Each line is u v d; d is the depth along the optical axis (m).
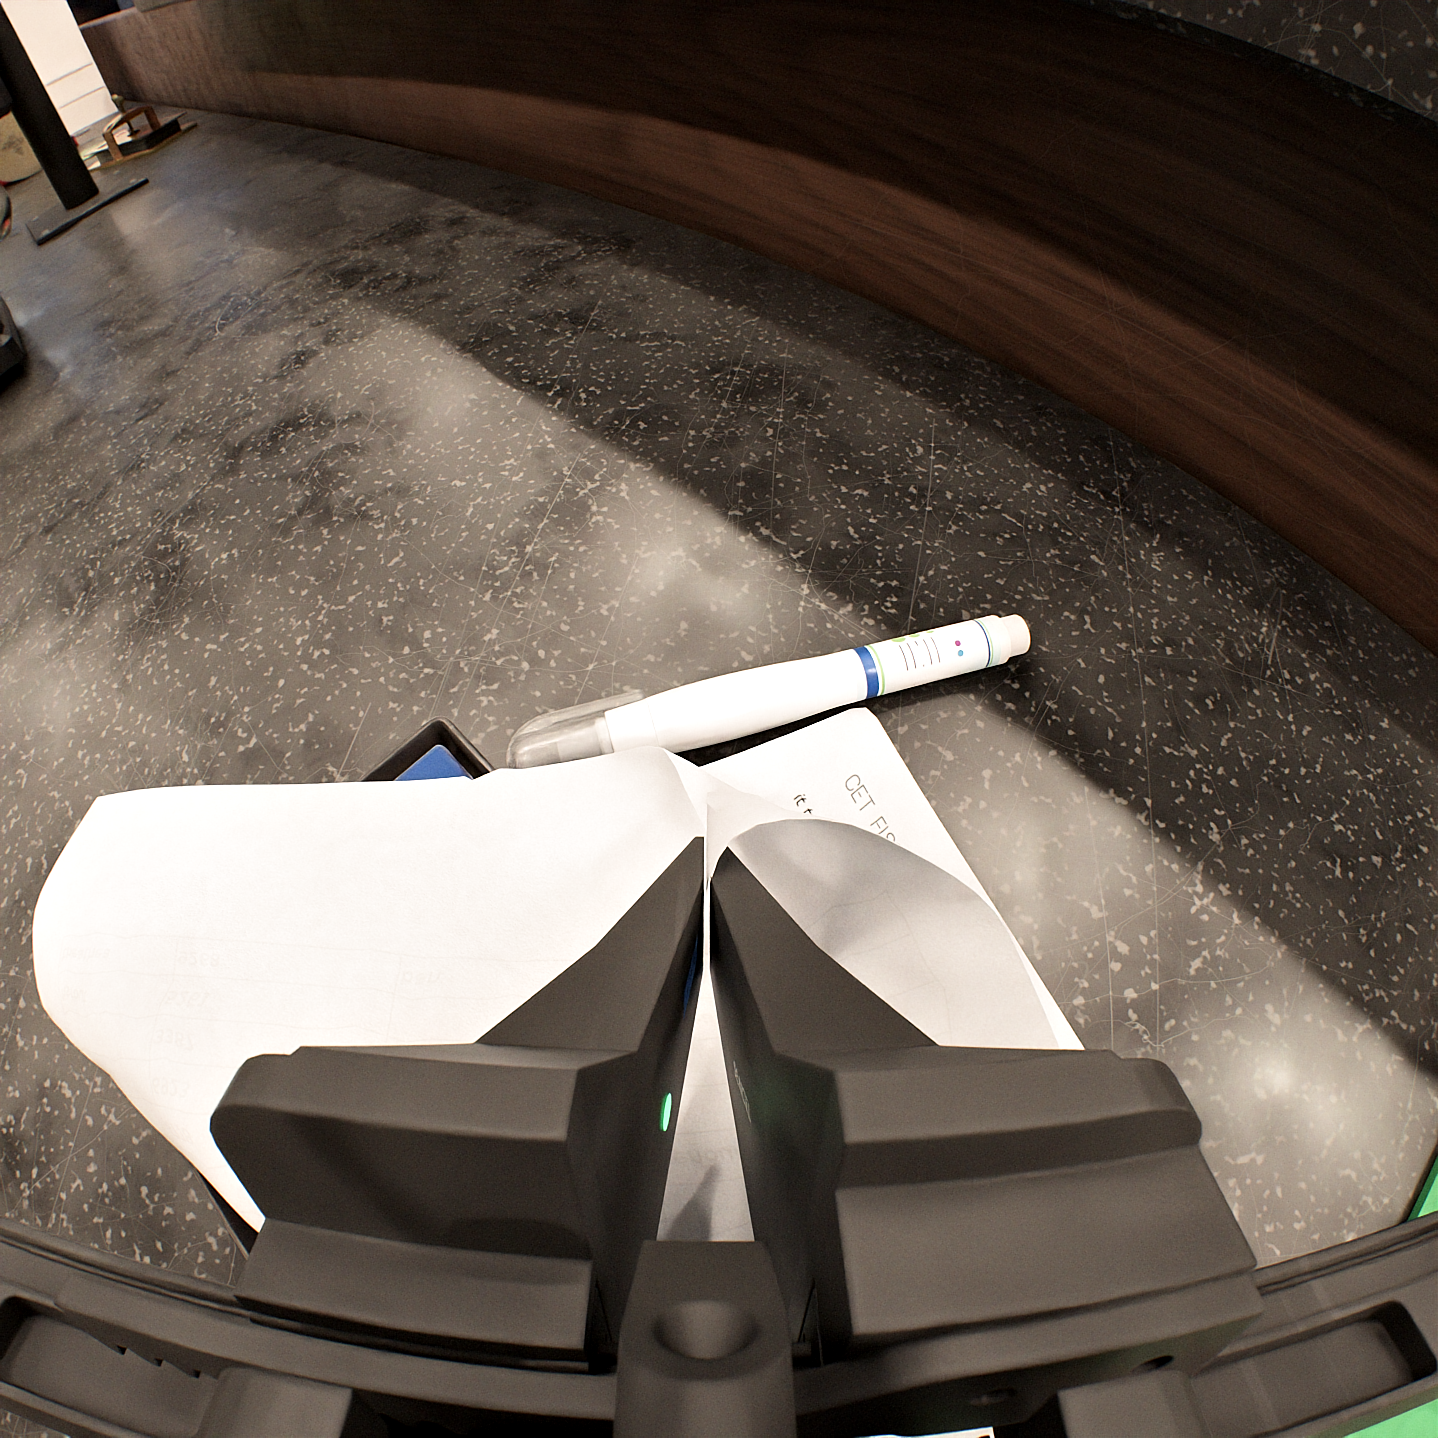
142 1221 0.130
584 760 0.165
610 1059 0.059
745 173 0.284
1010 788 0.178
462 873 0.151
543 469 0.238
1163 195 0.176
